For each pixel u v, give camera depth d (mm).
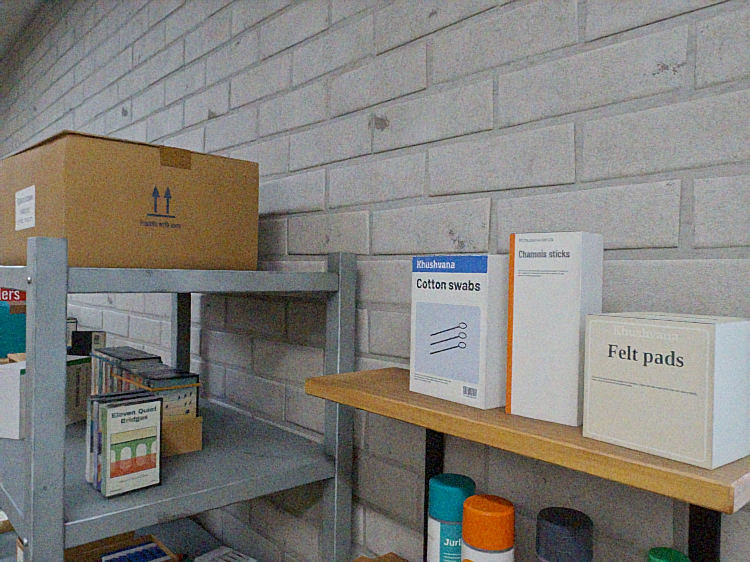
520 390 550
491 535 560
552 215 664
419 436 816
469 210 752
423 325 642
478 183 742
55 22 2252
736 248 531
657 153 580
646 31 592
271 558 1095
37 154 860
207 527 1290
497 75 727
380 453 874
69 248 774
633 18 598
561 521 545
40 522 603
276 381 1093
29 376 605
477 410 569
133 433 711
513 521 572
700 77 552
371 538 887
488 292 572
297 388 1039
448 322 612
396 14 855
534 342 541
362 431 905
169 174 868
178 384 867
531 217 684
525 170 691
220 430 997
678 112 566
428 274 636
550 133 667
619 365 459
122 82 1700
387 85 868
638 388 446
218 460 840
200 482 751
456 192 770
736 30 530
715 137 542
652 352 438
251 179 967
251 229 969
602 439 470
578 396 515
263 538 1120
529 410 544
